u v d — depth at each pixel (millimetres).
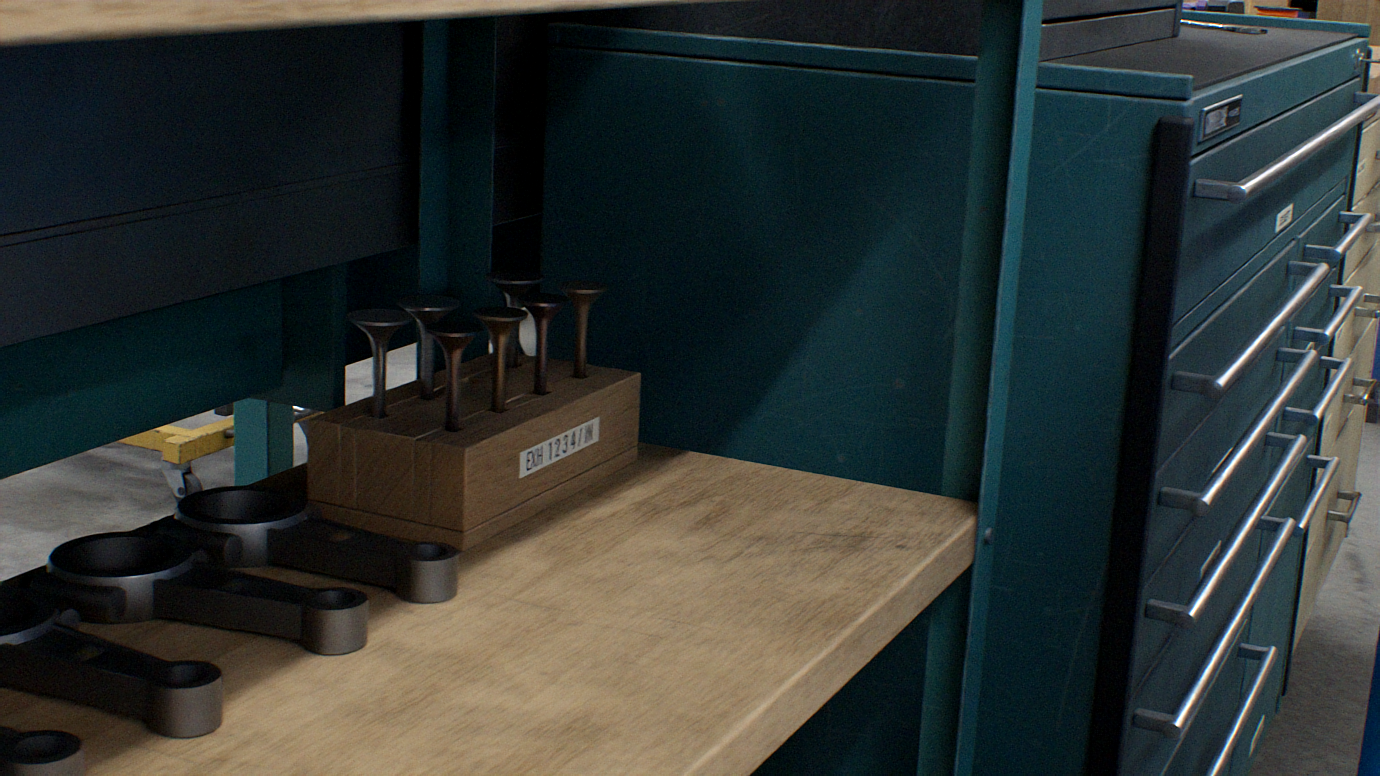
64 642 881
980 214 1198
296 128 1212
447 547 1026
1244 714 1722
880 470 1358
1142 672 1387
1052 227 1269
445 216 1362
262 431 2171
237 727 849
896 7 1302
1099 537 1299
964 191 1290
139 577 958
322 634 932
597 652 956
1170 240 1227
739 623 1005
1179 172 1216
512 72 1445
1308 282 1689
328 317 1422
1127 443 1266
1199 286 1363
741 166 1356
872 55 1298
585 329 1242
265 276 1208
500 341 1146
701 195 1374
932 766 1290
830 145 1325
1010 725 1355
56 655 862
